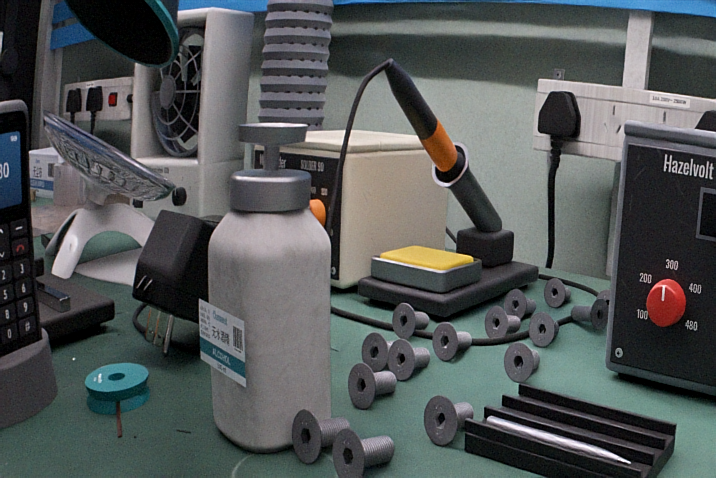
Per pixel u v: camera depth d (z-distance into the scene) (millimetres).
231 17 683
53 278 393
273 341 283
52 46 970
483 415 378
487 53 796
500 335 494
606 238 798
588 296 655
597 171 788
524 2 719
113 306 378
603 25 758
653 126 425
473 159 822
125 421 281
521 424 347
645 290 442
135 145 683
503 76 796
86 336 362
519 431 335
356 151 527
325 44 684
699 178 422
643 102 677
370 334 405
